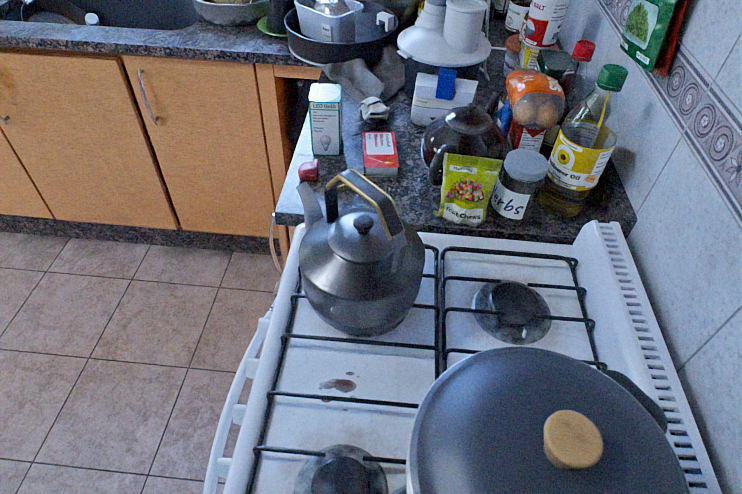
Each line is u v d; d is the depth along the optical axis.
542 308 0.700
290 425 0.569
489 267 0.754
